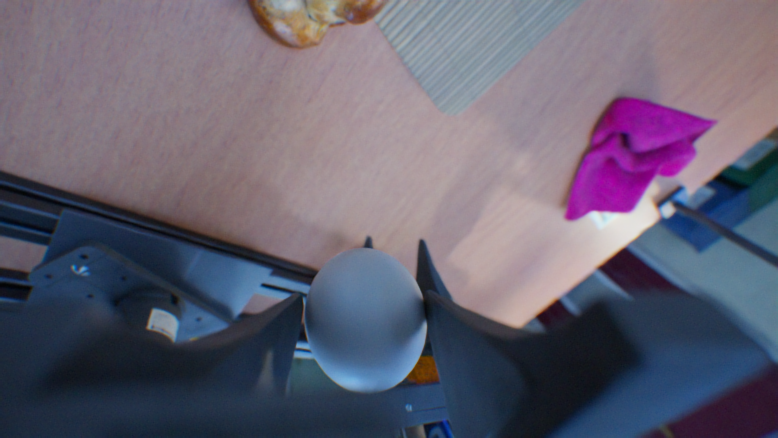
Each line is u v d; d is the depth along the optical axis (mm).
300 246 435
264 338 99
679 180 635
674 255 1882
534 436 64
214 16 257
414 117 368
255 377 92
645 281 1968
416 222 477
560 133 455
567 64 387
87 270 299
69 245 289
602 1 351
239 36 270
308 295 150
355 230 448
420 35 310
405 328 138
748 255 1660
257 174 351
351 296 133
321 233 432
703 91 493
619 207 523
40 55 239
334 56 302
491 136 420
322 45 293
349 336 131
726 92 512
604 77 417
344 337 131
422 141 391
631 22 379
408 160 402
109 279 312
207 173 334
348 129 352
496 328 90
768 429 1437
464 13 310
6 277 323
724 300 1663
